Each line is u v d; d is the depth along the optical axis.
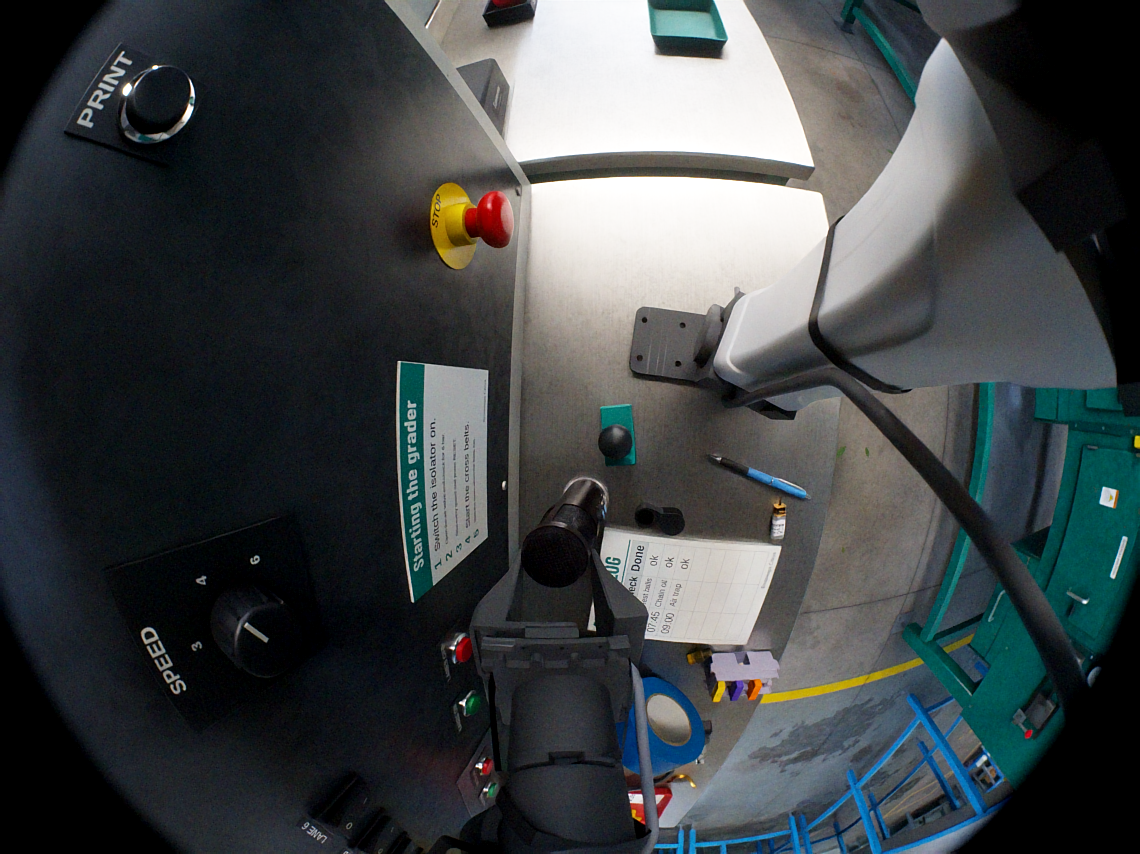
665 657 0.350
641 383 0.356
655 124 0.343
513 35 0.386
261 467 0.092
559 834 0.052
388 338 0.165
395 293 0.167
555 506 0.268
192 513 0.061
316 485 0.119
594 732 0.108
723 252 0.332
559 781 0.078
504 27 0.390
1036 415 0.368
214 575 0.064
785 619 0.314
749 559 0.322
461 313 0.239
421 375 0.193
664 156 0.349
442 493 0.217
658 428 0.353
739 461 0.333
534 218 0.380
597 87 0.358
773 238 0.318
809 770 0.933
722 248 0.332
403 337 0.177
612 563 0.358
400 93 0.133
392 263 0.161
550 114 0.374
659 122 0.341
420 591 0.185
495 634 0.157
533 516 0.386
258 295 0.088
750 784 1.038
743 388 0.192
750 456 0.330
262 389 0.094
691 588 0.337
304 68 0.071
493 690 0.148
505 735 0.310
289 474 0.105
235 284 0.078
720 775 1.099
